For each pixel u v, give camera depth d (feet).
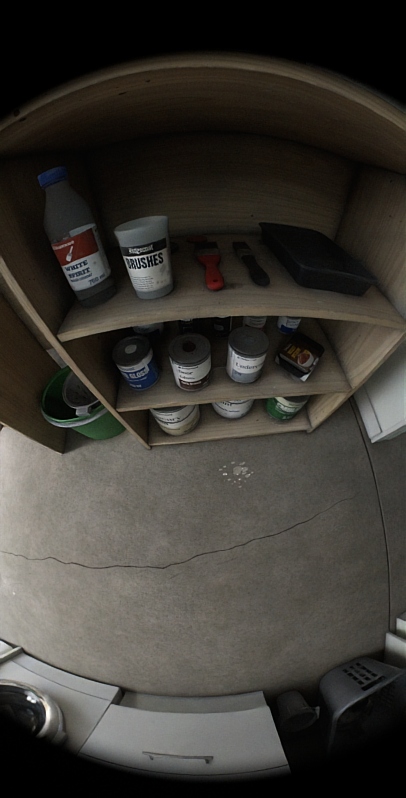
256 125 0.426
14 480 2.447
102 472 2.600
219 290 0.966
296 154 0.719
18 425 1.803
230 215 1.286
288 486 2.538
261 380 1.781
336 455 2.701
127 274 1.094
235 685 1.268
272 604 1.864
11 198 0.291
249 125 0.438
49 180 0.318
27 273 0.566
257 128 0.474
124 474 2.599
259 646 1.583
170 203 1.137
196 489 2.532
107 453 2.722
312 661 1.374
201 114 0.312
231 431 2.662
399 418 2.164
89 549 2.127
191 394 1.718
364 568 1.956
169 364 1.858
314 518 2.339
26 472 2.526
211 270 0.988
